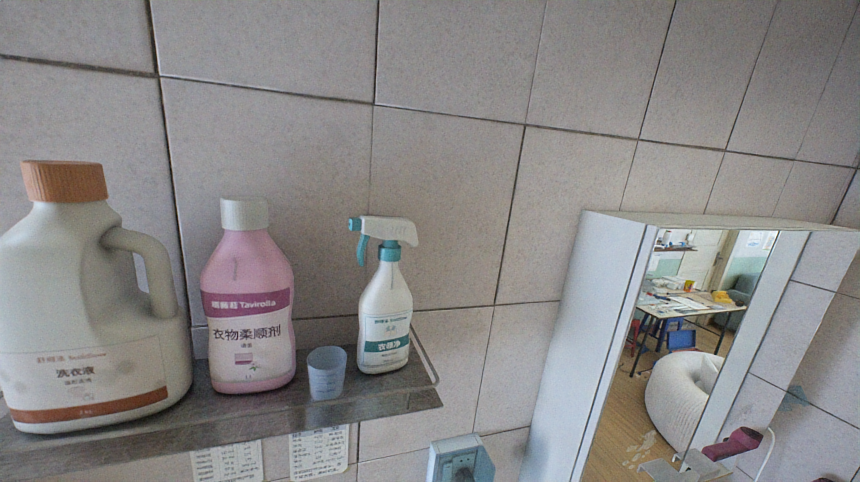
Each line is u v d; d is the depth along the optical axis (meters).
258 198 0.357
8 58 0.310
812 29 0.608
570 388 0.596
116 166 0.358
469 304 0.562
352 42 0.390
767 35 0.580
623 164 0.570
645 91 0.538
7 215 0.344
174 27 0.338
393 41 0.403
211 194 0.394
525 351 0.637
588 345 0.556
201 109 0.366
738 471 1.012
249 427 0.345
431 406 0.396
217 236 0.410
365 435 0.580
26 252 0.276
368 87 0.410
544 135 0.507
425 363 0.572
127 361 0.320
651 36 0.510
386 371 0.448
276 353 0.385
